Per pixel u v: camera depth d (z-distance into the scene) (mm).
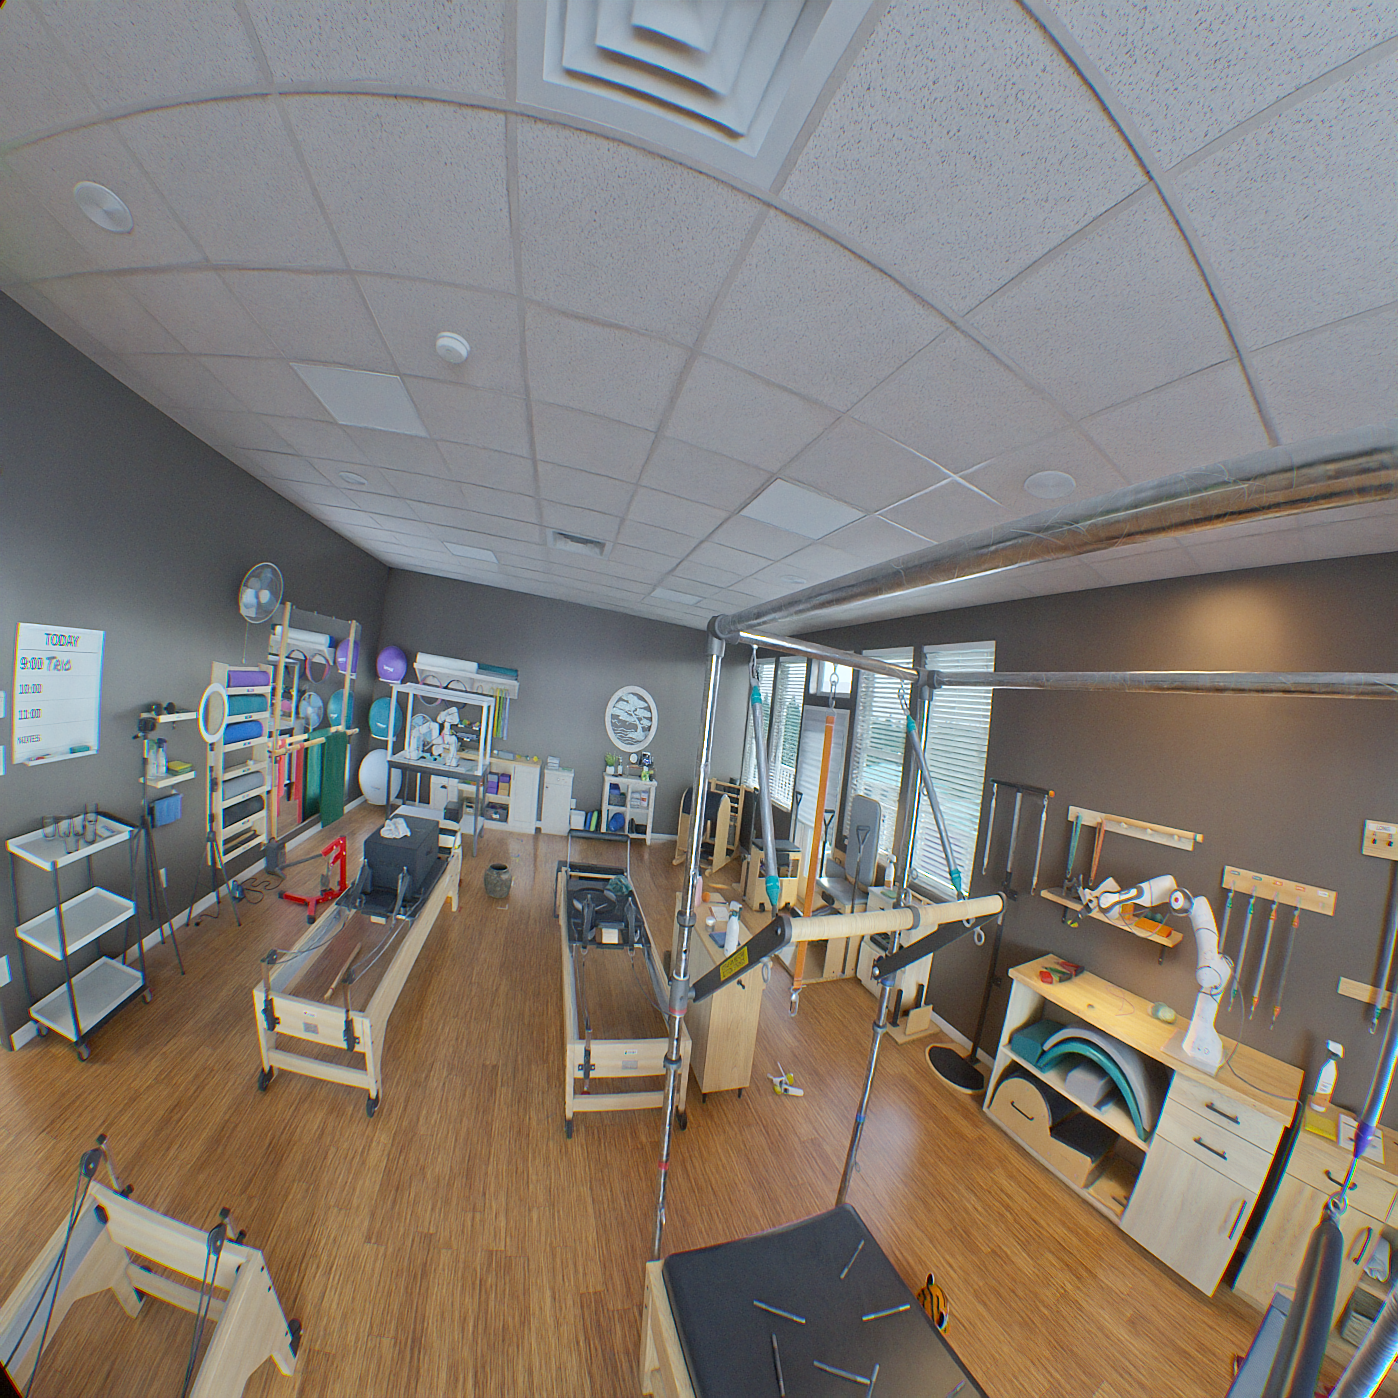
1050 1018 2408
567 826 6622
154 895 1679
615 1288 1259
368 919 3146
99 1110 654
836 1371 674
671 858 6680
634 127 718
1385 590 914
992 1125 2228
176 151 420
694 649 7673
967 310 1035
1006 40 433
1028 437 1454
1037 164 612
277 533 3042
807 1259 988
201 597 2150
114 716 1390
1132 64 365
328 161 651
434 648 6186
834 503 2400
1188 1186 1100
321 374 1494
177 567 1861
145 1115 822
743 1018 2433
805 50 546
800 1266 966
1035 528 305
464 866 4750
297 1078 1541
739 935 2740
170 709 1811
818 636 6034
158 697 1779
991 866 3138
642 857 6484
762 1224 1651
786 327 1269
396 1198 1278
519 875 4945
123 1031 1025
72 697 1063
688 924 1027
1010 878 2880
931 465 1831
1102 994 1980
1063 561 2352
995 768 3236
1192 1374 583
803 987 3818
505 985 3015
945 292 1004
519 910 4173
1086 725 2551
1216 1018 1469
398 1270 1012
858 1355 713
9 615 639
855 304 1128
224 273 839
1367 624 1003
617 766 7232
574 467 2422
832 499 2348
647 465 2308
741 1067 2434
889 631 4664
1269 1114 886
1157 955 1868
